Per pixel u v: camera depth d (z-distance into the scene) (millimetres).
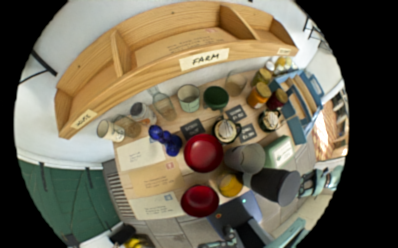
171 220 880
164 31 174
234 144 341
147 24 143
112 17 95
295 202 533
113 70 180
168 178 338
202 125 376
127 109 425
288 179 91
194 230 793
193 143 337
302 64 426
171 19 148
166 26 163
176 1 109
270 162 237
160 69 129
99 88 171
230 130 303
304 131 212
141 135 405
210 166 302
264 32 170
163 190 327
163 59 117
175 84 398
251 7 101
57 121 130
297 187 77
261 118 312
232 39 156
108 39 134
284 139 242
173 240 756
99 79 184
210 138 317
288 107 280
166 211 298
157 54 163
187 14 142
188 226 826
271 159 236
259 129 338
